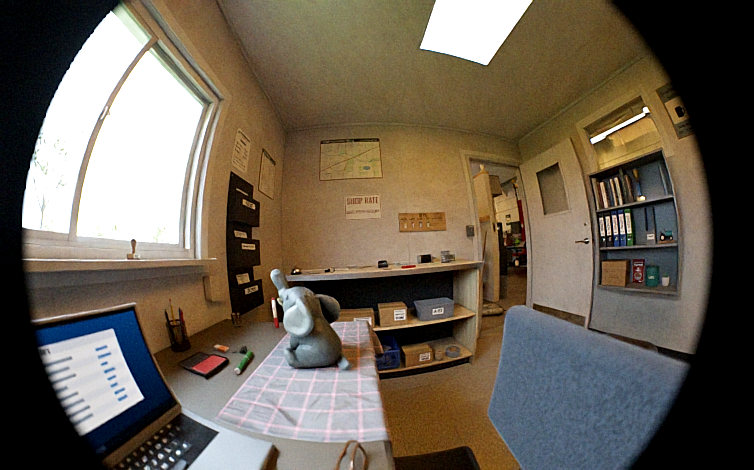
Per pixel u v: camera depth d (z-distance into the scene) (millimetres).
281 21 582
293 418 257
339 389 365
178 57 295
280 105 1425
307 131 1847
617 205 662
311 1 484
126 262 251
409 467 287
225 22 410
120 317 137
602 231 843
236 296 894
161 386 159
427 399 1049
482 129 1886
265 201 1440
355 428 243
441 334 1792
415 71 1144
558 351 160
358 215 1830
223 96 698
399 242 1843
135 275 318
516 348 263
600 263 874
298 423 246
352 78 1227
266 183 1437
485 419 718
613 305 761
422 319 1391
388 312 1365
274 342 607
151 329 345
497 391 290
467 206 1900
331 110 1630
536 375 192
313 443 202
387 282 1788
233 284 939
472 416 780
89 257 145
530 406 178
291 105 1460
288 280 1281
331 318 546
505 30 539
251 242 1092
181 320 438
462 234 1882
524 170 1882
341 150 1850
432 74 1159
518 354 253
